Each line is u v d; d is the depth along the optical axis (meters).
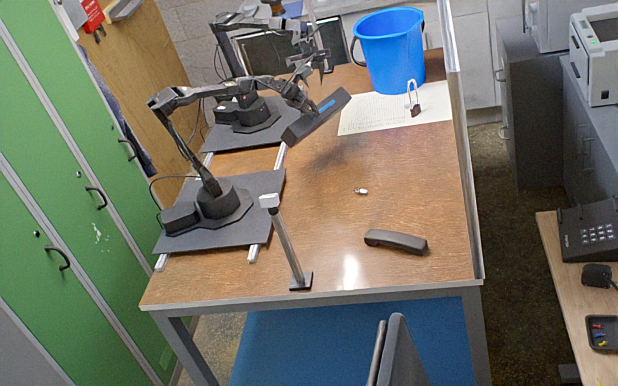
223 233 1.847
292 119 2.322
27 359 1.738
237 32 3.105
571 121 2.349
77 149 2.001
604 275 1.394
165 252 1.845
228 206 1.885
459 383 1.879
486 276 2.505
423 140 2.028
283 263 1.707
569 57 2.326
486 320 2.328
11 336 1.672
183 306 1.692
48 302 1.767
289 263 1.570
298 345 2.162
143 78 3.408
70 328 1.847
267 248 1.778
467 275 1.498
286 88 1.834
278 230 1.499
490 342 2.244
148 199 2.409
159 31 3.683
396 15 2.349
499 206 2.828
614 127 1.907
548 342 2.182
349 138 2.156
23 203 1.725
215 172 2.200
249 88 1.792
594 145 2.019
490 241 2.661
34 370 1.772
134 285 2.226
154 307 1.711
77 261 1.927
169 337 1.813
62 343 1.803
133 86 3.288
